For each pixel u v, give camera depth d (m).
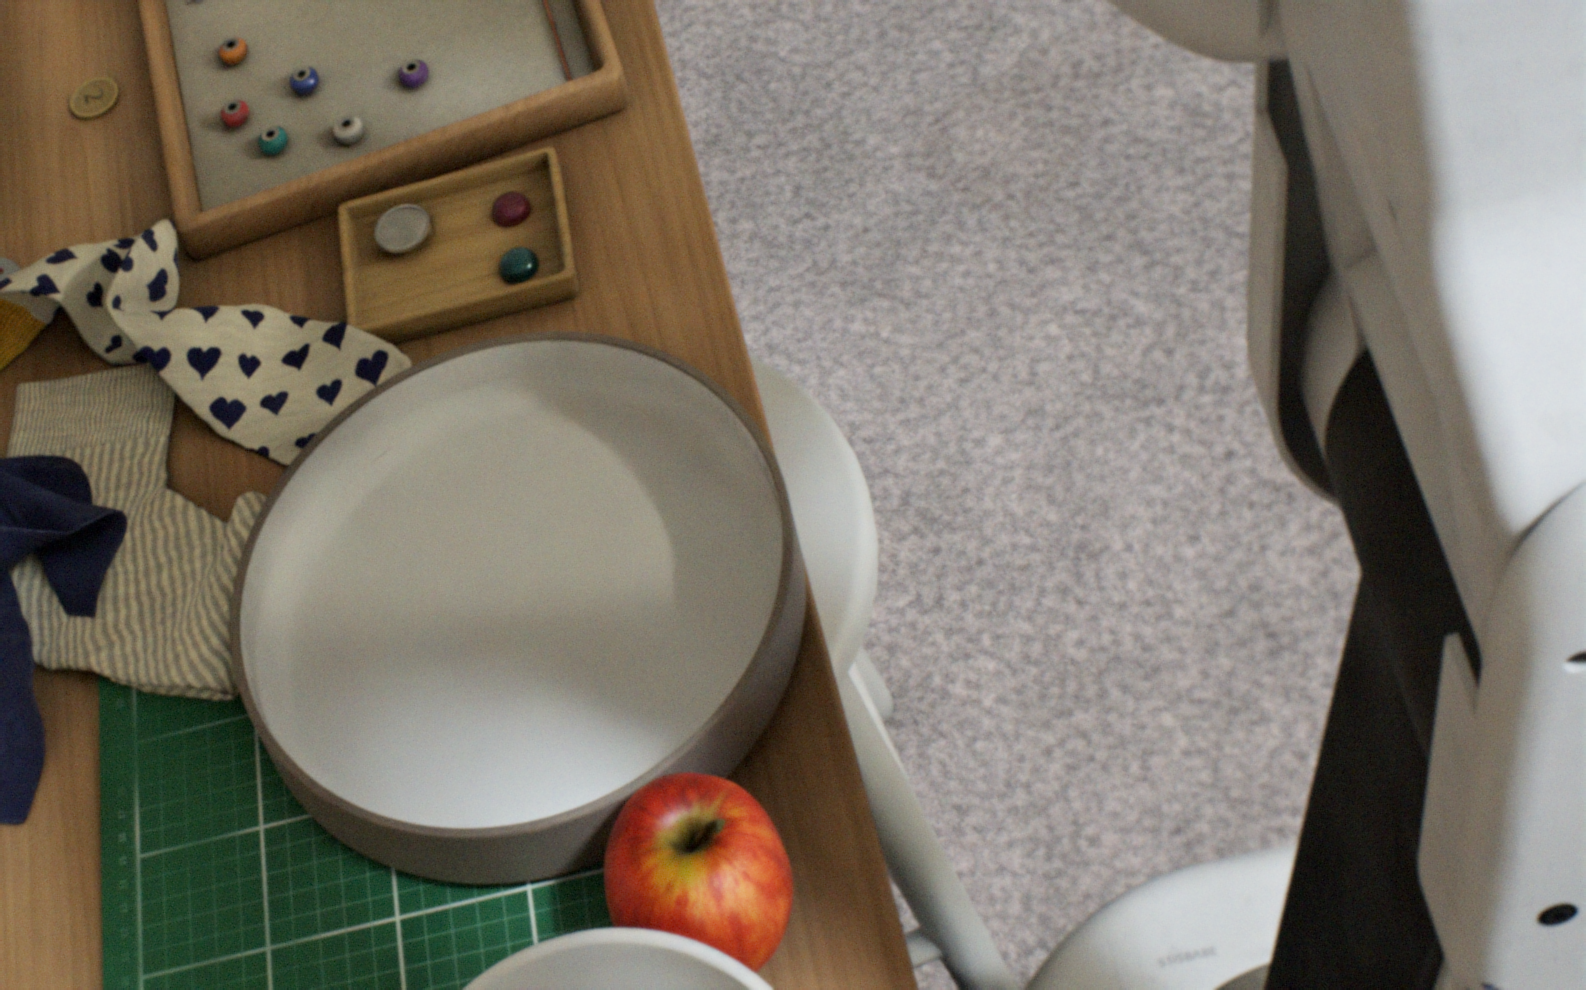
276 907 1.031
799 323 2.107
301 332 1.201
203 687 1.079
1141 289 2.035
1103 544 1.916
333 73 1.286
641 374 1.102
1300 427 0.872
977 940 1.562
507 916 1.001
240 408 1.184
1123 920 1.333
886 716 1.879
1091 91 2.162
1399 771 0.826
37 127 1.334
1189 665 1.842
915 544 1.960
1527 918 0.688
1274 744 1.791
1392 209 0.609
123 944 1.041
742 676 0.988
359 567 1.104
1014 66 2.200
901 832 1.495
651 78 1.236
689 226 1.177
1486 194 0.579
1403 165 0.580
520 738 1.034
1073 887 1.771
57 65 1.357
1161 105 2.133
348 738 1.057
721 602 1.046
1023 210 2.111
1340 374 0.796
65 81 1.348
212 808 1.066
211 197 1.260
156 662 1.098
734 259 2.164
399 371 1.162
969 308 2.070
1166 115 2.126
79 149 1.316
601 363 1.109
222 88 1.301
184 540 1.136
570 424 1.118
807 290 2.124
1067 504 1.943
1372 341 0.740
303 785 1.015
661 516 1.077
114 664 1.111
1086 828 1.793
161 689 1.103
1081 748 1.828
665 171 1.200
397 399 1.123
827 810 0.994
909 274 2.105
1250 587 1.863
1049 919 1.763
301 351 1.193
